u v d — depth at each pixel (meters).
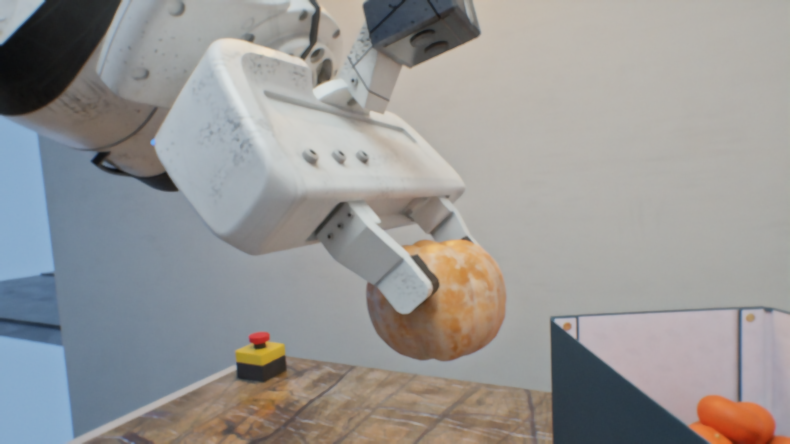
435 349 0.202
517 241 0.886
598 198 0.813
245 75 0.161
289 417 0.706
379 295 0.208
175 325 1.376
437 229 0.279
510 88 0.863
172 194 1.323
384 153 0.231
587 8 0.791
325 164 0.169
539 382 0.894
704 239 0.748
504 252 0.900
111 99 0.256
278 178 0.143
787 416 0.531
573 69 0.811
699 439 0.278
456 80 0.909
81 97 0.244
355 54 0.222
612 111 0.790
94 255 1.530
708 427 0.468
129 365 1.503
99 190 1.481
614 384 0.383
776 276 0.712
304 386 0.823
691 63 0.733
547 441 0.599
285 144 0.156
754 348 0.550
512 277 0.898
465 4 0.205
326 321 1.115
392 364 1.043
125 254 1.453
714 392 0.560
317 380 0.848
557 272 0.858
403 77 0.959
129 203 1.417
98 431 0.702
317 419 0.694
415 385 0.801
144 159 0.310
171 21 0.182
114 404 1.564
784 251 0.705
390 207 0.250
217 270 1.270
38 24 0.221
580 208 0.829
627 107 0.779
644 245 0.788
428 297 0.186
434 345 0.201
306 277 1.130
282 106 0.188
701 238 0.750
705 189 0.741
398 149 0.255
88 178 1.501
